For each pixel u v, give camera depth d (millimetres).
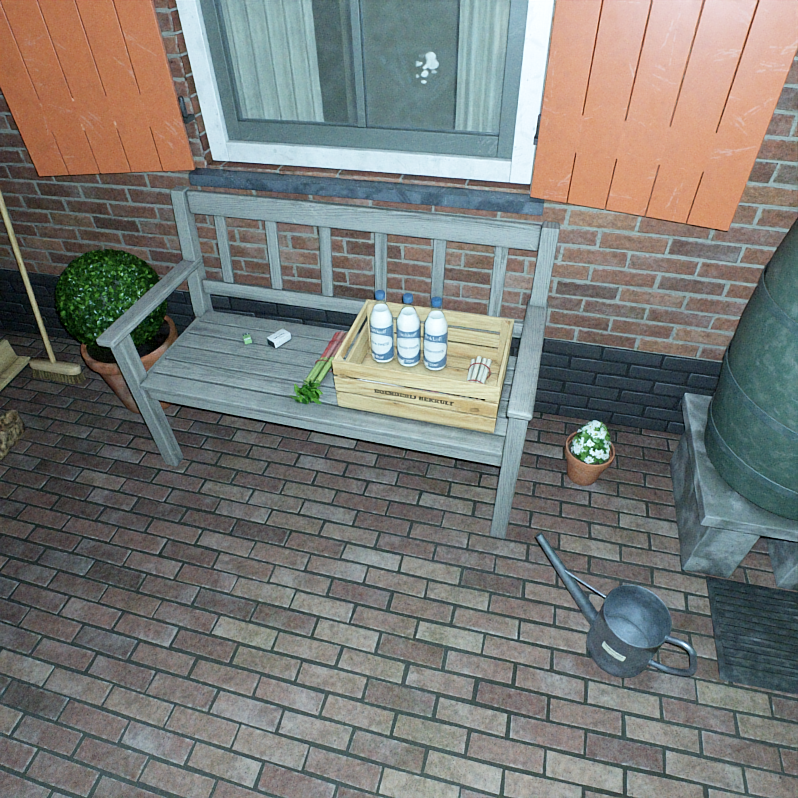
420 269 2024
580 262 1853
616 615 1677
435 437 1668
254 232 2090
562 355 2130
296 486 2095
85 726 1490
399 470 2144
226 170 1935
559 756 1426
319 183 1844
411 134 1776
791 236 1292
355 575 1821
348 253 2052
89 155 1853
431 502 2032
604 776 1389
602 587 1774
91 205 2187
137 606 1749
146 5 1557
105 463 2189
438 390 1609
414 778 1397
